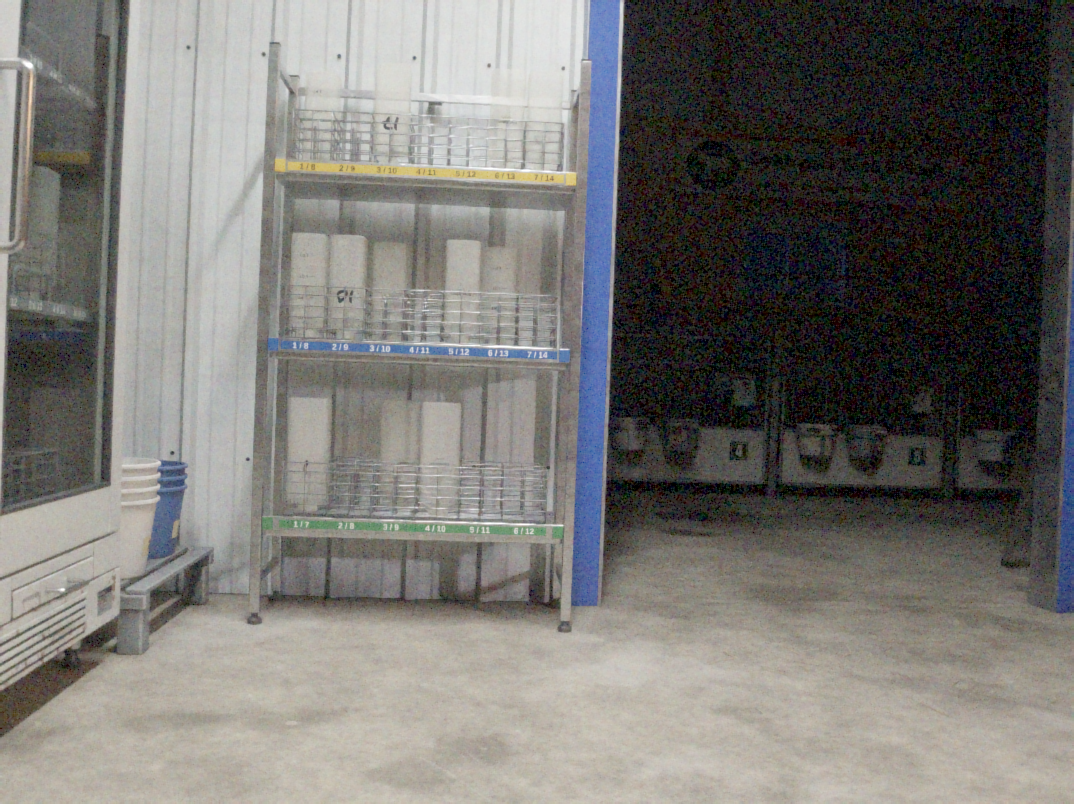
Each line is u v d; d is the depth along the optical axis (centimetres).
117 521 216.1
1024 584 357.4
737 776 168.5
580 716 197.3
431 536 264.8
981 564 399.6
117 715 185.5
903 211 826.9
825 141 820.7
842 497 654.5
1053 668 243.0
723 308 818.2
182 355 292.8
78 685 202.1
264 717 188.8
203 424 293.8
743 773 169.9
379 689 209.6
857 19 820.7
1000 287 723.7
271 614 272.0
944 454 649.0
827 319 824.1
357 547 297.3
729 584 339.6
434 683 215.5
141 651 226.5
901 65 821.2
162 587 293.7
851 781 167.4
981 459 631.7
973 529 510.5
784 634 271.5
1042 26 826.4
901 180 824.9
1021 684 228.4
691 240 815.5
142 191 291.3
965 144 829.5
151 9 290.5
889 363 746.4
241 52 292.6
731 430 636.5
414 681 216.4
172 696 198.4
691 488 679.9
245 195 293.1
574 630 268.1
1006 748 185.1
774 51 812.9
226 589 295.1
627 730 190.0
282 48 291.8
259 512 259.9
